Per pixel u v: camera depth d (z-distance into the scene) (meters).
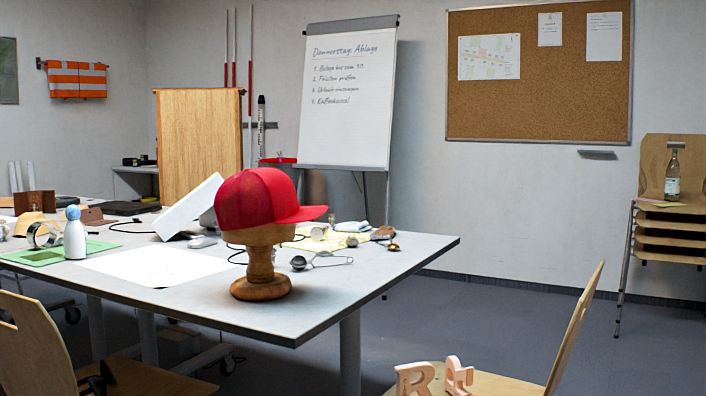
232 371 2.402
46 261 1.514
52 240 1.697
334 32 3.650
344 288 1.298
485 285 3.724
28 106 4.108
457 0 3.606
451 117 3.711
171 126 2.846
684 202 2.758
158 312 1.179
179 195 2.899
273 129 4.479
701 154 2.888
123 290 1.271
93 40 4.592
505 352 2.628
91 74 4.474
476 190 3.705
